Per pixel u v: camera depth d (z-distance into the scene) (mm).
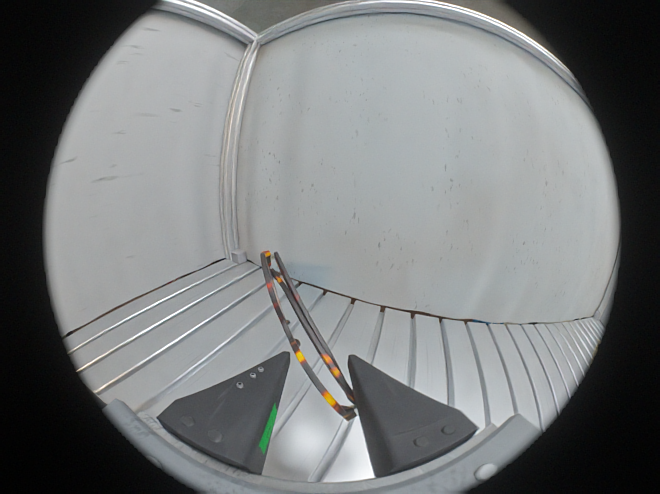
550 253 110
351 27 148
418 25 101
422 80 152
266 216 319
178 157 205
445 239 207
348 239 263
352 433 72
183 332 140
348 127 219
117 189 100
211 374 104
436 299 229
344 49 174
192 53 107
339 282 289
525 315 145
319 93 217
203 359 118
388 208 226
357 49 168
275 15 419
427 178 196
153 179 168
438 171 188
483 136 143
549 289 112
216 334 160
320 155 247
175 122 169
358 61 177
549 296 112
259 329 190
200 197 279
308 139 246
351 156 230
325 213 269
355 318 233
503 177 143
